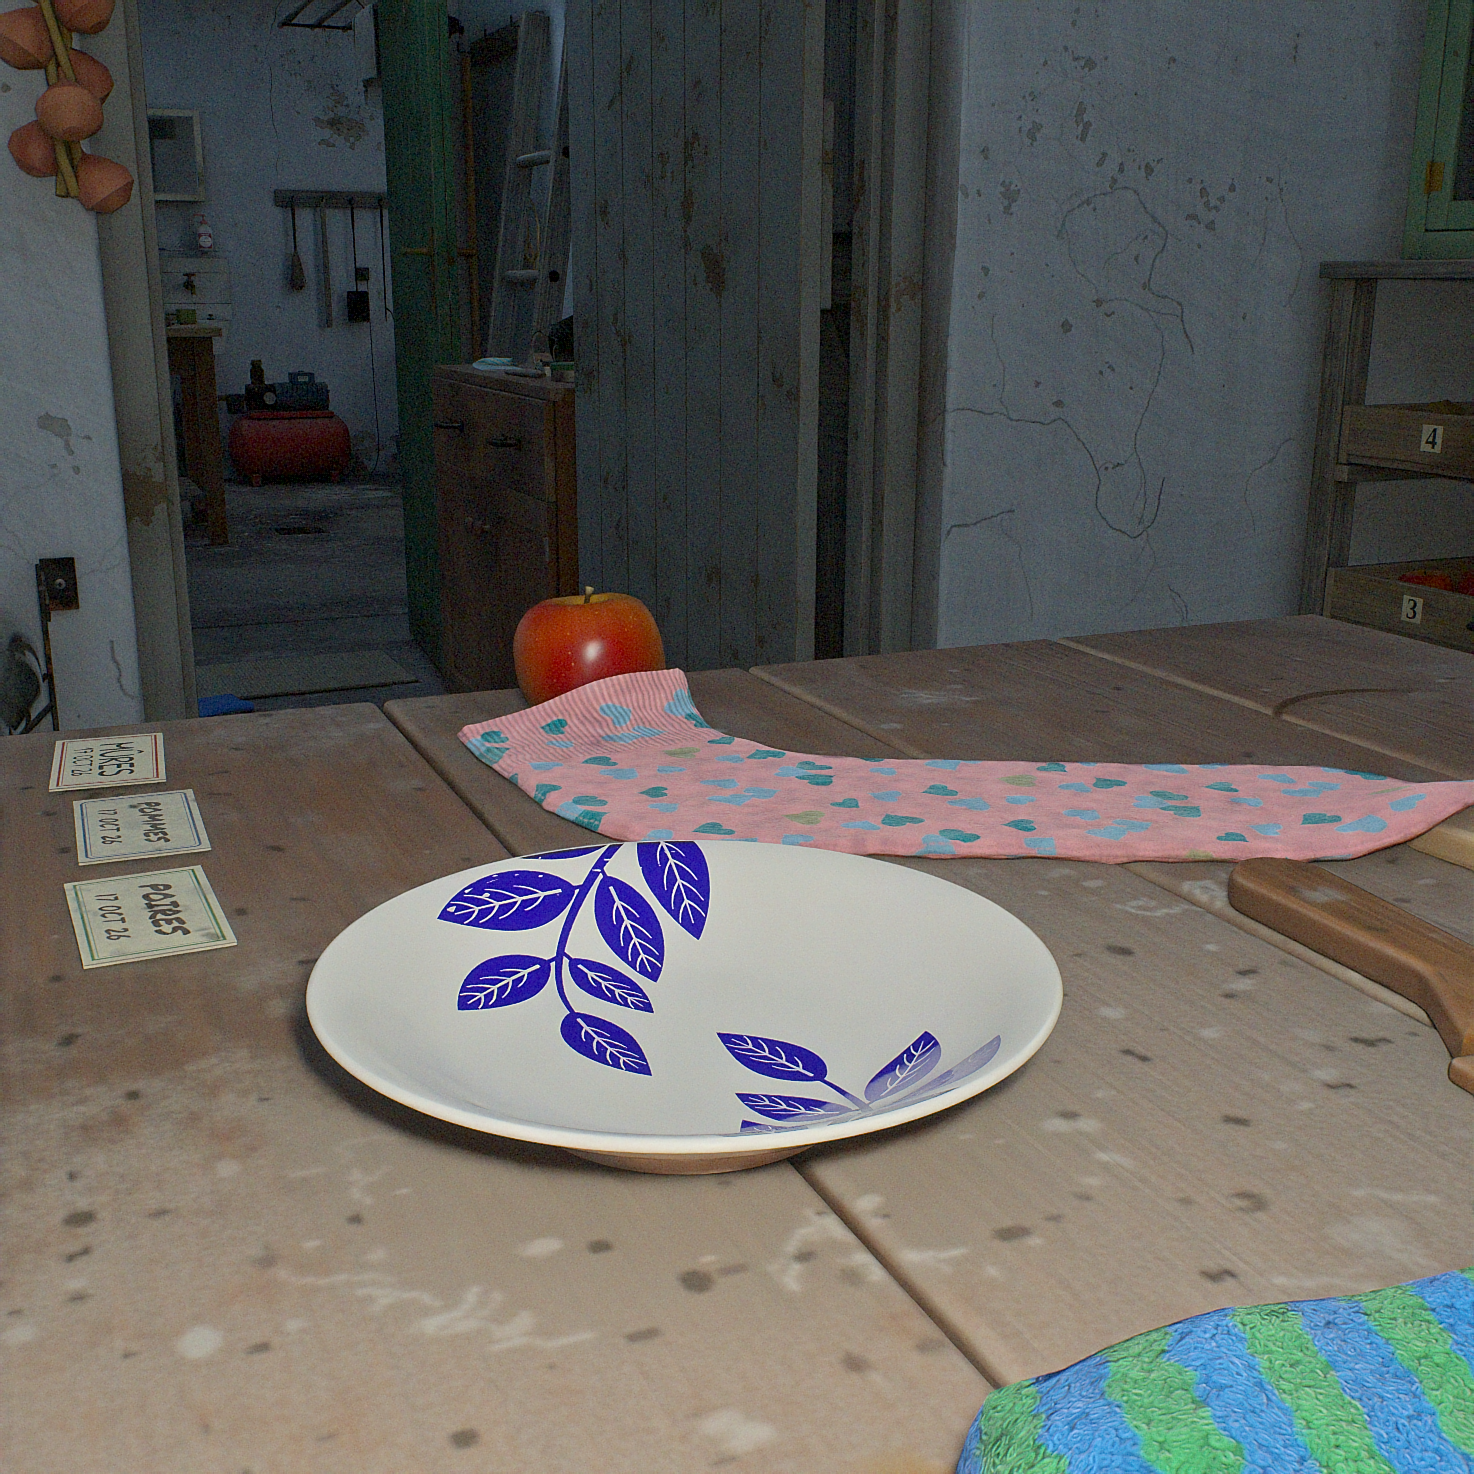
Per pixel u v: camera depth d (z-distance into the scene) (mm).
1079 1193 306
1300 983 398
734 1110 316
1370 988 399
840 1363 257
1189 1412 193
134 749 583
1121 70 1884
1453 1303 214
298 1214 298
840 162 2655
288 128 8381
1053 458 1980
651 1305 272
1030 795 524
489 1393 250
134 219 1579
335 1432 241
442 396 3449
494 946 371
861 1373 255
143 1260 283
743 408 2170
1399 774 568
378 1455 237
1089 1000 388
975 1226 295
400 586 5714
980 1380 254
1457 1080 345
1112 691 682
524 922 380
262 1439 240
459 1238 290
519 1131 268
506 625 3180
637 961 379
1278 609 2176
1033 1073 352
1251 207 2001
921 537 1993
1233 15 1925
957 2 1800
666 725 601
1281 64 1967
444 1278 279
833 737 612
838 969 371
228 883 461
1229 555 2122
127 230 1579
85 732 614
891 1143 323
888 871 388
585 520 2755
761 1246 288
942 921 368
